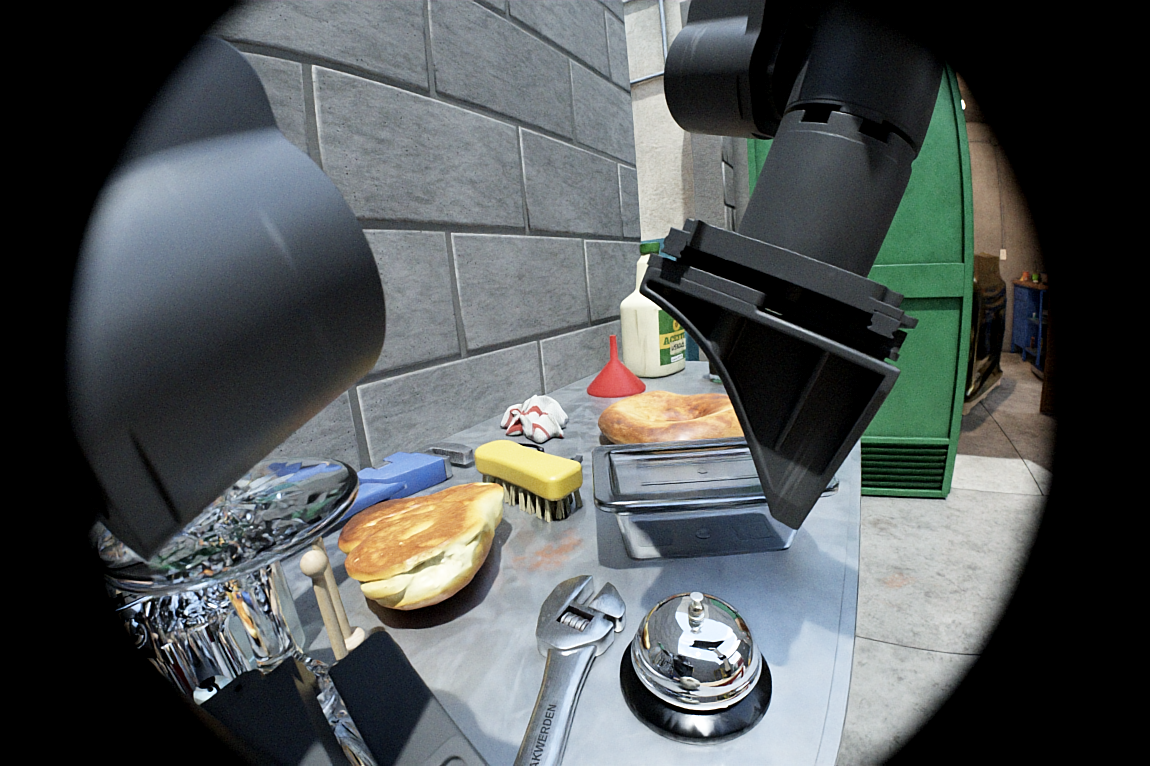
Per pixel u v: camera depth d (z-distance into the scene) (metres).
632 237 1.188
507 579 0.334
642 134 2.320
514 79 0.762
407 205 0.598
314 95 0.476
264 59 0.420
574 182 0.940
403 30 0.562
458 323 0.692
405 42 0.568
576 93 0.931
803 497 0.172
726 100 0.187
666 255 2.409
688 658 0.200
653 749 0.192
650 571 0.328
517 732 0.207
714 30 0.183
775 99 0.178
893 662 1.072
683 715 0.199
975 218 4.303
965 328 1.646
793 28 0.165
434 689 0.237
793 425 0.170
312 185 0.066
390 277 0.585
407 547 0.285
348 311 0.072
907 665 1.047
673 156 2.258
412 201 0.605
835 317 0.158
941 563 1.423
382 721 0.101
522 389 0.832
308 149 0.478
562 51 0.880
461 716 0.218
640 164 2.368
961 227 1.579
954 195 1.561
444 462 0.519
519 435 0.660
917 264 1.670
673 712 0.201
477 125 0.696
